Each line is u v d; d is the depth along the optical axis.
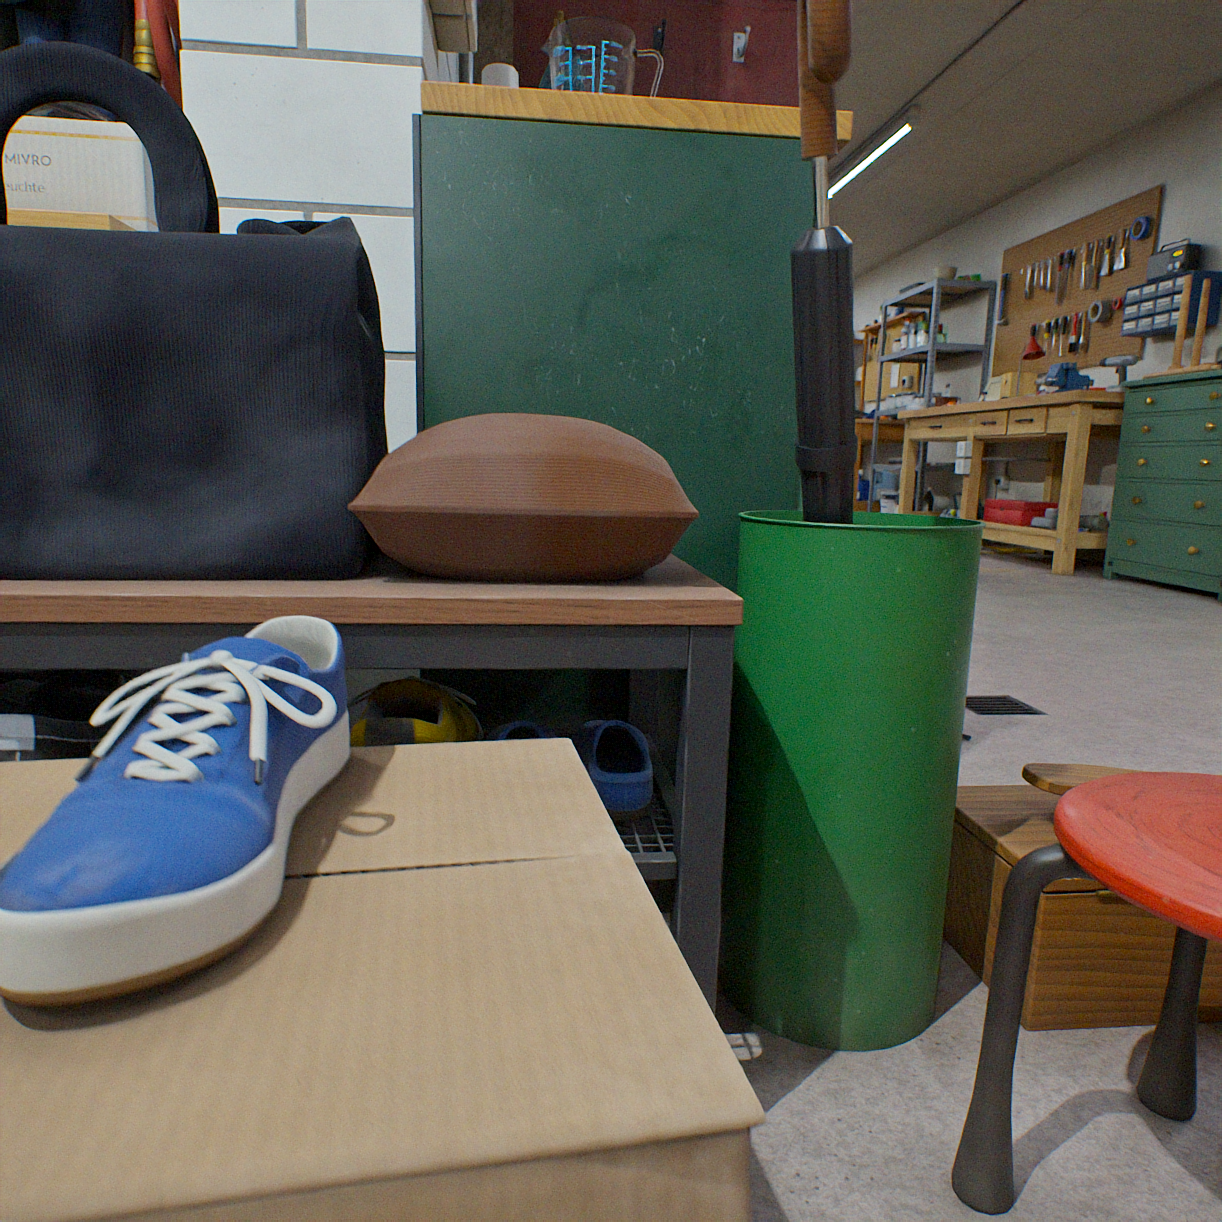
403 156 0.963
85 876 0.270
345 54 0.941
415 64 0.950
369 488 0.573
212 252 0.564
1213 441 3.571
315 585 0.575
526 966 0.304
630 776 0.662
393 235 0.975
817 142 0.593
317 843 0.393
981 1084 0.604
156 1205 0.204
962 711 0.765
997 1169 0.602
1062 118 4.545
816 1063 0.754
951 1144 0.667
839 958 0.756
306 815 0.423
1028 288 5.593
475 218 0.845
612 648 0.567
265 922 0.328
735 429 0.909
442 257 0.848
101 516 0.567
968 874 0.907
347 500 0.589
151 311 0.549
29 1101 0.234
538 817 0.428
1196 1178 0.641
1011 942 0.580
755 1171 0.637
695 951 0.612
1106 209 4.897
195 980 0.291
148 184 0.862
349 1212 0.214
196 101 0.932
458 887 0.358
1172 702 1.970
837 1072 0.743
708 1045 0.263
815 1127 0.681
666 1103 0.239
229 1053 0.256
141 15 1.174
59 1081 0.242
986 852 0.873
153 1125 0.227
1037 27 3.617
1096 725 1.777
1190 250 4.190
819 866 0.747
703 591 0.592
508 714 0.937
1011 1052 0.594
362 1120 0.230
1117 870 0.496
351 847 0.390
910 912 0.757
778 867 0.767
